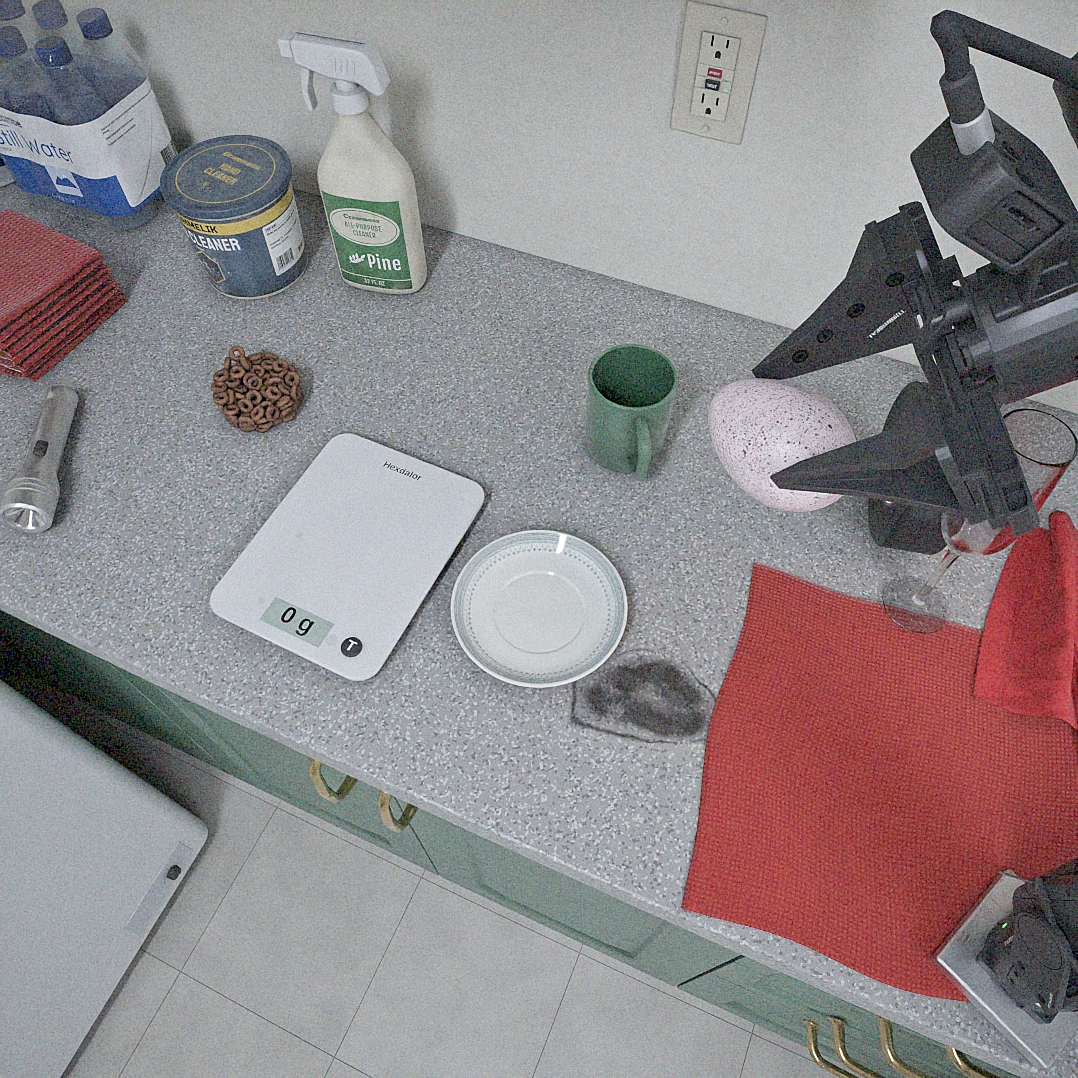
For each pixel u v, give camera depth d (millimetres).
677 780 636
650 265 916
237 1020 1332
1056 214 262
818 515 767
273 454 810
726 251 861
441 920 1414
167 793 1533
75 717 1613
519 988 1357
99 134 895
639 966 1197
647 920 905
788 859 603
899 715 661
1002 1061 540
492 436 820
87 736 1593
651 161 813
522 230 951
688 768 641
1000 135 269
